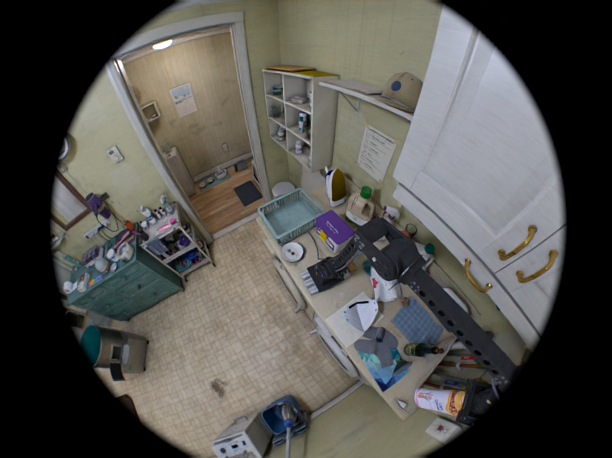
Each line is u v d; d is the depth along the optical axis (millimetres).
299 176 1848
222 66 1717
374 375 594
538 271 173
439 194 381
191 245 1472
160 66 1250
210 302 1622
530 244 202
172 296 1613
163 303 1551
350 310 750
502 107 167
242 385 1165
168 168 1211
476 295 627
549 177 141
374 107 723
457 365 493
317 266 778
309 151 1353
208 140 2401
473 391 213
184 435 764
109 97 553
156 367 1123
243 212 2334
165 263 1389
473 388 220
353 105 820
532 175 168
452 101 245
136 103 739
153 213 1314
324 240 916
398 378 573
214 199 2490
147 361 1136
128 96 638
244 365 1282
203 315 1532
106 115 605
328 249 982
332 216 956
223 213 2327
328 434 644
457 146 285
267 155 1711
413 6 293
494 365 150
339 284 865
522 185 191
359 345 682
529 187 181
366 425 567
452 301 248
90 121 544
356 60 632
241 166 2951
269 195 2101
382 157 848
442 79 233
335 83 612
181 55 1310
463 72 192
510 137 179
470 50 156
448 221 386
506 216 243
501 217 254
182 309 1542
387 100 435
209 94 1909
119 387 868
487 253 306
